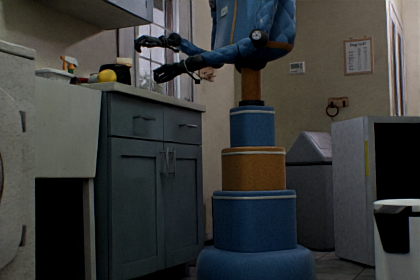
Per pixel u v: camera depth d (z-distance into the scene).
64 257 2.343
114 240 2.270
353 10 4.850
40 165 1.928
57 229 2.364
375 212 1.782
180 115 2.852
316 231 3.973
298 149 4.105
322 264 3.364
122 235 2.339
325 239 3.925
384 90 4.717
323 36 4.946
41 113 1.927
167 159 2.619
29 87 1.677
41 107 1.927
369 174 3.192
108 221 2.272
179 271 2.970
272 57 2.752
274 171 2.688
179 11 4.256
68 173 2.066
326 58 4.926
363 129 3.255
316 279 2.880
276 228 2.627
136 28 3.672
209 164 4.675
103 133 2.292
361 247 3.280
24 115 1.610
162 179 2.654
